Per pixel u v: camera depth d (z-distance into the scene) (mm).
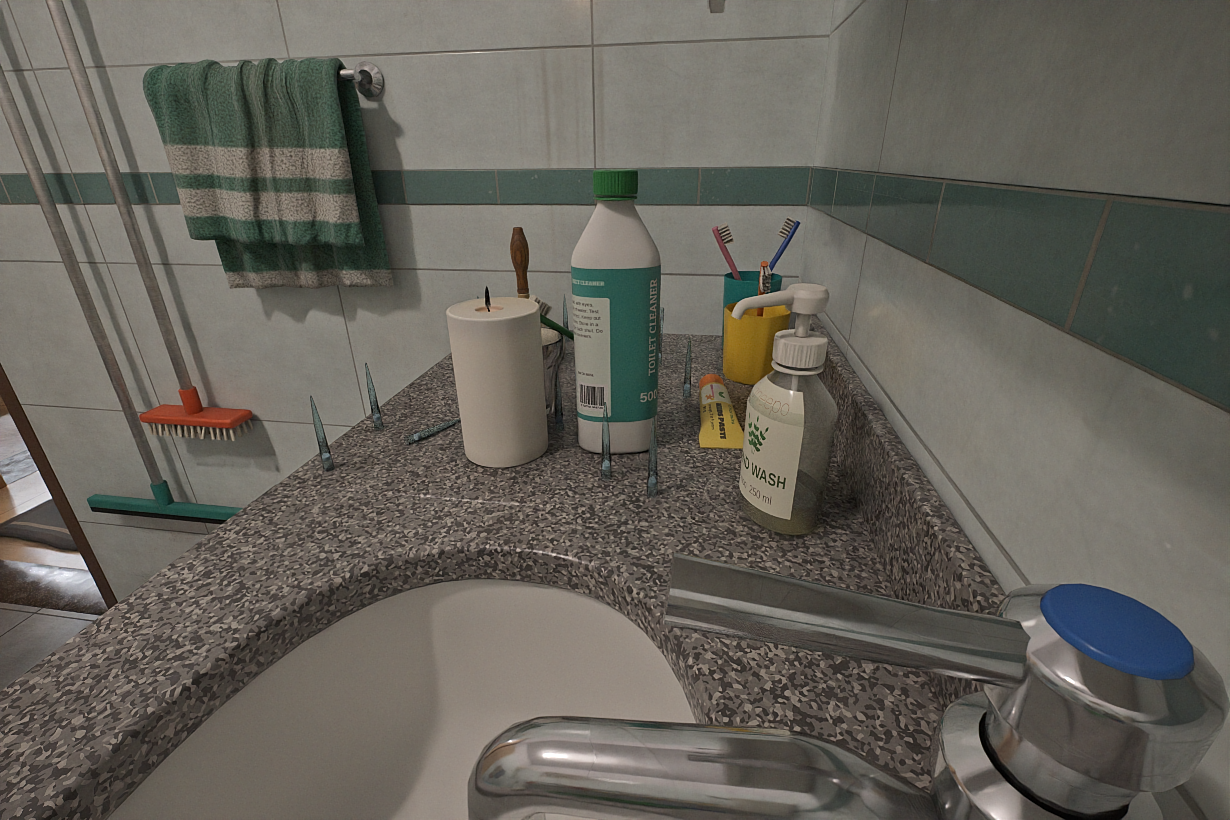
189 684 284
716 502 425
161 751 273
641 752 133
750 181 770
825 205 650
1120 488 182
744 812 124
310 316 970
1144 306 175
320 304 958
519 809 137
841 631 105
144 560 1309
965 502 284
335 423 1056
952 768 119
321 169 778
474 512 416
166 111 774
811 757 128
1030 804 109
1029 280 237
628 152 781
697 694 280
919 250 360
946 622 105
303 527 402
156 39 822
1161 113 174
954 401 303
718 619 107
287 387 1040
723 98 736
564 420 561
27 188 955
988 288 271
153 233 954
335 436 1069
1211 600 149
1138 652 95
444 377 675
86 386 1118
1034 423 230
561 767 134
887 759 243
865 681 279
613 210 420
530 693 417
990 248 271
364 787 379
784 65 710
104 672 289
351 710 379
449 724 414
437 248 883
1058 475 214
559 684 410
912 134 388
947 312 317
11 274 1036
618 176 404
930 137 356
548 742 138
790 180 762
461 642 411
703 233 809
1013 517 242
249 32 797
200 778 298
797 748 130
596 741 137
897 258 404
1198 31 163
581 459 488
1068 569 205
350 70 740
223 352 1031
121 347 1064
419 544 382
